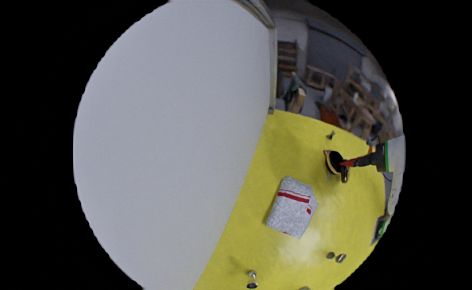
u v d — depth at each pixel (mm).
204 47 67
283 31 1864
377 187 198
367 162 152
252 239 301
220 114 146
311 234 260
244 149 321
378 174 238
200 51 67
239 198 407
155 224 65
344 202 285
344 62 1456
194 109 96
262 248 272
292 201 338
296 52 2349
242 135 268
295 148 508
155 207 68
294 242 261
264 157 503
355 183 311
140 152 52
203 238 177
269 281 158
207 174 152
